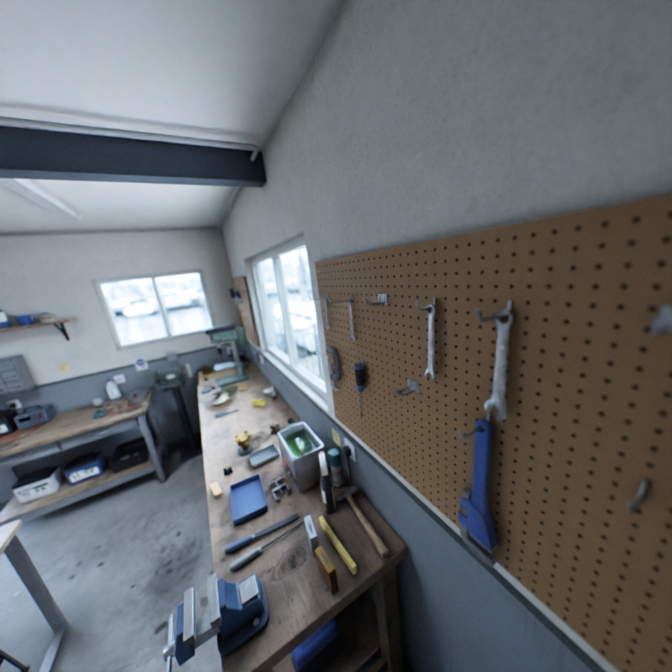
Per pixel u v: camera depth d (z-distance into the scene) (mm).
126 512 2332
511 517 520
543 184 375
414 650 1104
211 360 3166
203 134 1104
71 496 2297
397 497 934
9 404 2355
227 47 707
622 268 310
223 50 715
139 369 2818
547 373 405
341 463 1220
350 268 818
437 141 498
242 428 1824
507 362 455
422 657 1053
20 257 2254
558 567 460
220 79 816
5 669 1413
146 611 1593
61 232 2350
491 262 440
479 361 502
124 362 2746
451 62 444
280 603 827
